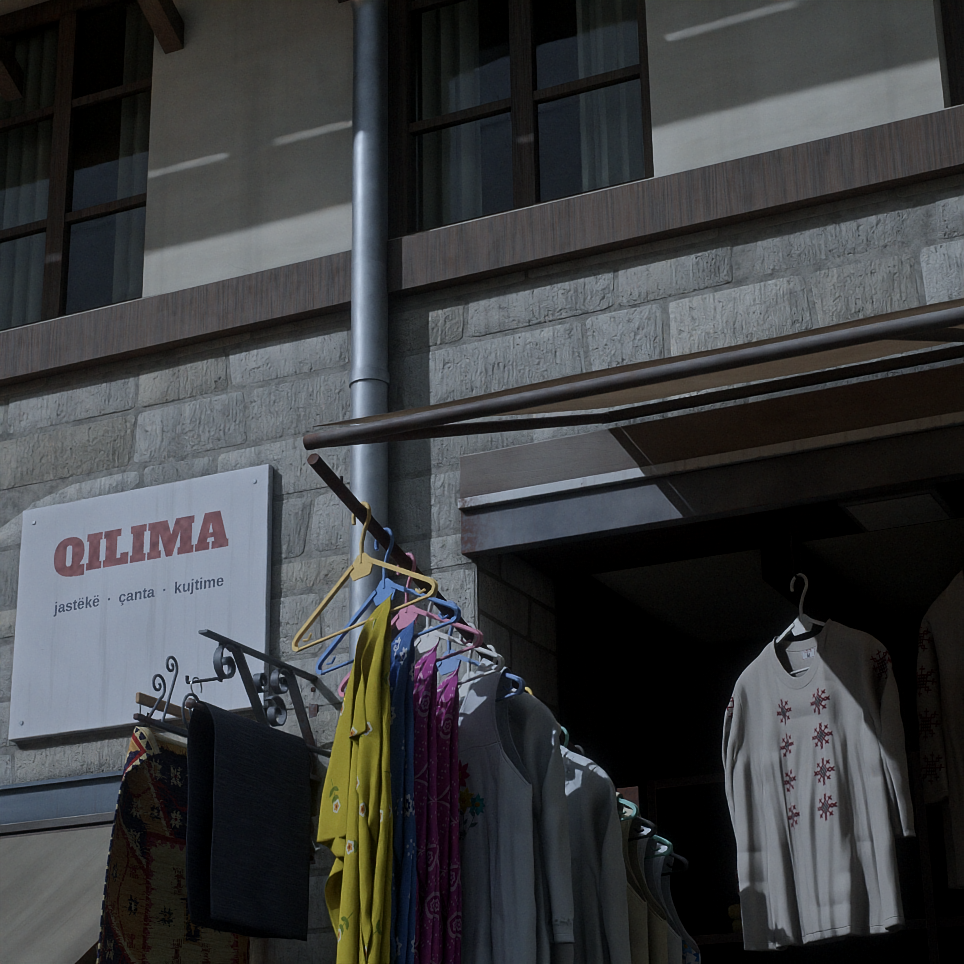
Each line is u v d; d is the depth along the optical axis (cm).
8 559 531.5
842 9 471.4
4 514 537.1
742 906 436.1
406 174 523.9
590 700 515.5
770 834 433.7
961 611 430.4
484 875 343.6
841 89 465.2
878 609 541.1
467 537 467.9
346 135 525.3
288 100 537.5
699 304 464.3
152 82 561.1
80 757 501.9
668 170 479.1
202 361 523.0
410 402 491.0
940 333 330.3
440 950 337.3
